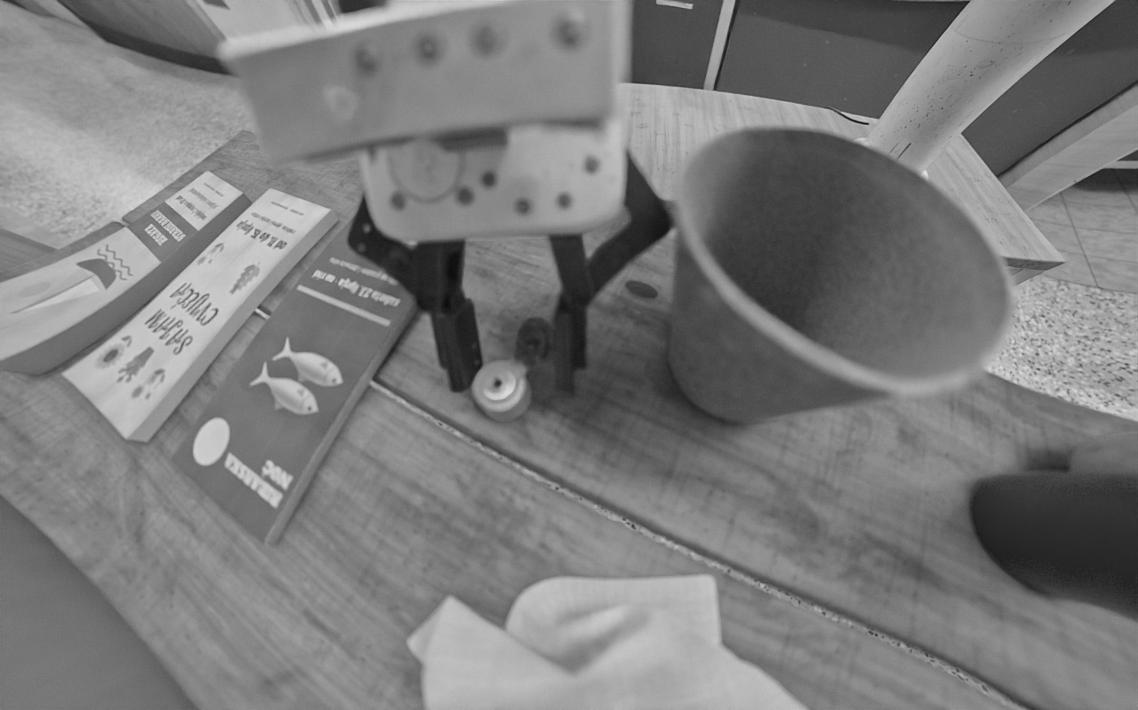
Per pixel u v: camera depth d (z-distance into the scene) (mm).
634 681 114
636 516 153
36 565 161
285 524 152
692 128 460
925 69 312
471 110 65
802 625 128
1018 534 121
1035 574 119
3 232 941
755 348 86
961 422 160
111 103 2189
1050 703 112
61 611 148
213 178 270
